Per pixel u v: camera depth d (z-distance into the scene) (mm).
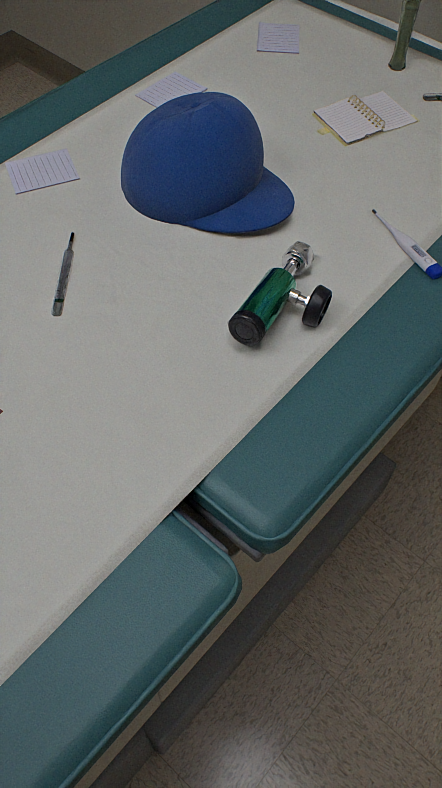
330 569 1361
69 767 498
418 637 1289
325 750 1179
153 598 563
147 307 742
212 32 1066
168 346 712
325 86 986
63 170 867
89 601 561
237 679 1242
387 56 1033
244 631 1154
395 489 1464
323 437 652
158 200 794
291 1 1123
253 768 1162
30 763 494
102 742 509
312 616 1308
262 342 717
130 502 611
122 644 542
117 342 714
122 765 977
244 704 1218
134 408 668
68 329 723
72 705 516
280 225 818
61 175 861
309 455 641
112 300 747
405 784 1151
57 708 515
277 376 692
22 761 494
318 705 1219
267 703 1220
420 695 1231
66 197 841
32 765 493
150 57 1023
